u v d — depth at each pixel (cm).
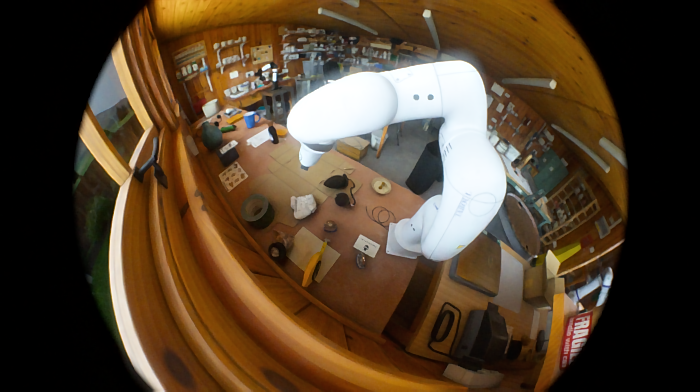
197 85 105.0
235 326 7.7
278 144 80.0
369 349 19.4
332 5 84.4
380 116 14.7
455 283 39.4
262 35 132.4
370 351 18.4
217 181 59.4
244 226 46.3
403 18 95.4
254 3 47.7
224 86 146.4
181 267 7.2
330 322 25.8
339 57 287.5
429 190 186.5
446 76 11.1
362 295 40.3
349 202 58.0
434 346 26.0
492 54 75.1
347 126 16.2
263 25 117.8
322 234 51.7
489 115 222.4
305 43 208.5
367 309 37.6
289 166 69.5
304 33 172.8
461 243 16.8
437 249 20.9
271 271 32.9
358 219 56.8
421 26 103.1
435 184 195.2
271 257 40.2
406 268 46.6
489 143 11.7
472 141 12.3
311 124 17.6
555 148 119.2
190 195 15.7
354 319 35.3
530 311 23.2
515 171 103.8
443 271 42.5
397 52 250.6
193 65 76.2
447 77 11.1
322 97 14.9
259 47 146.0
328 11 99.5
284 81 194.3
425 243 23.5
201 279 9.1
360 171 72.4
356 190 64.7
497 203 10.4
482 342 17.5
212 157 69.7
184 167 19.0
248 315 9.2
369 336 28.3
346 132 17.1
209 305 7.1
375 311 37.3
